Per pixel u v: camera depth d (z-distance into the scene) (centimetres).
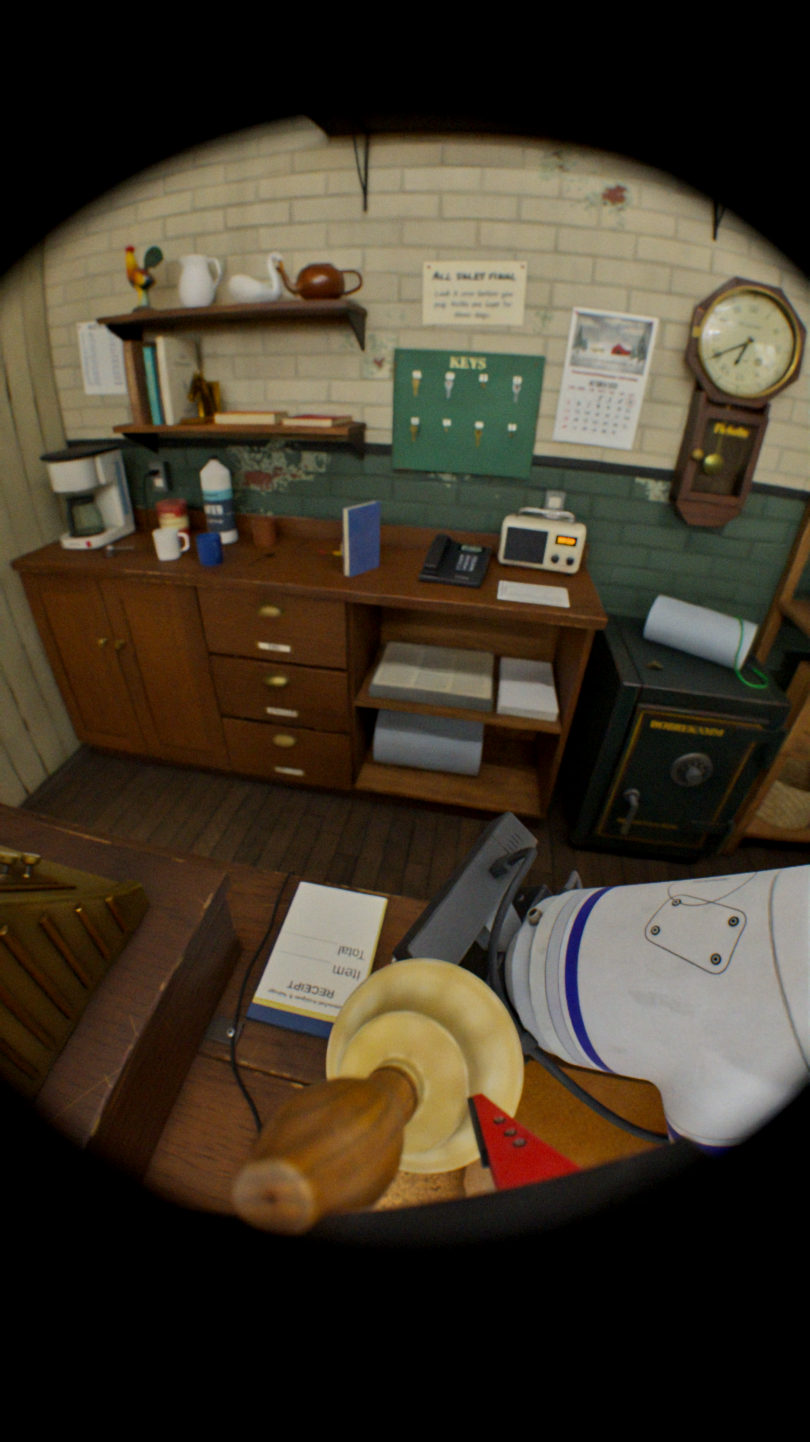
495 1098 16.9
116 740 195.9
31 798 184.9
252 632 156.1
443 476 163.8
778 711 130.3
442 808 187.9
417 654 183.9
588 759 161.5
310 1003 46.4
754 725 132.6
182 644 164.8
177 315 130.8
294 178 124.2
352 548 145.5
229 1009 46.3
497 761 199.9
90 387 166.6
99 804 185.4
